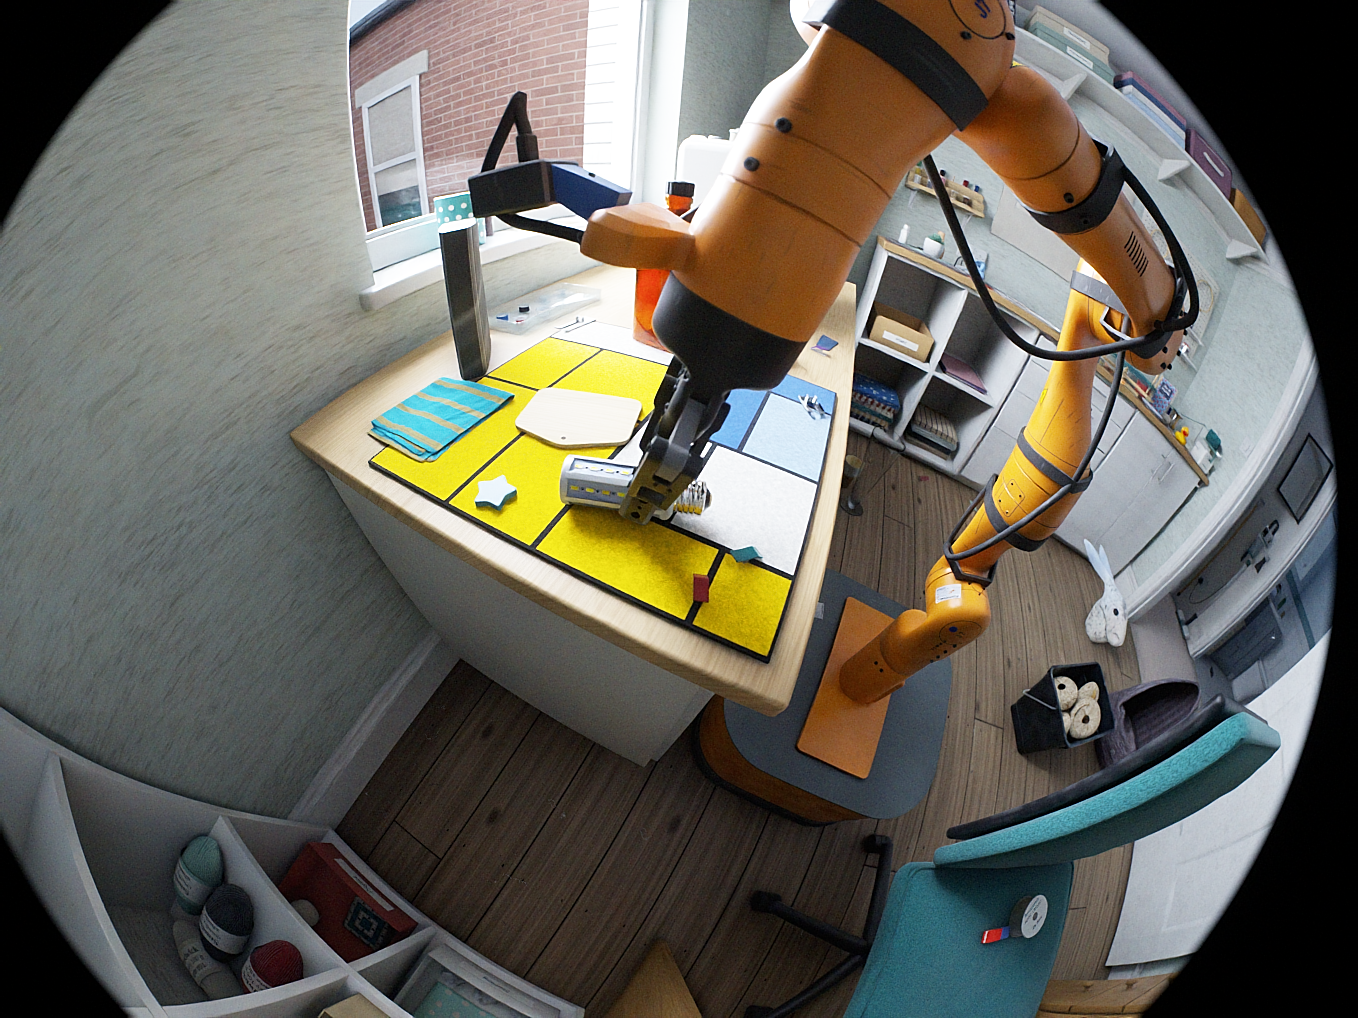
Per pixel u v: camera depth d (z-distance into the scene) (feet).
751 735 1.925
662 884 2.050
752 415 1.269
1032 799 2.042
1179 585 3.326
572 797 2.451
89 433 0.389
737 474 1.069
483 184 0.423
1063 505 0.766
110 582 0.555
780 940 1.702
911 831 2.149
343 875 1.470
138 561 0.680
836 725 1.916
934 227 3.835
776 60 2.915
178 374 0.678
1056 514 0.797
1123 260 0.220
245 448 1.061
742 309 0.460
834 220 0.348
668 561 0.871
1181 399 2.078
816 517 0.998
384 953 0.961
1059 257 2.737
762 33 2.440
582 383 1.343
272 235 0.765
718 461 1.100
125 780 0.448
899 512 4.511
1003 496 0.971
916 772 1.709
